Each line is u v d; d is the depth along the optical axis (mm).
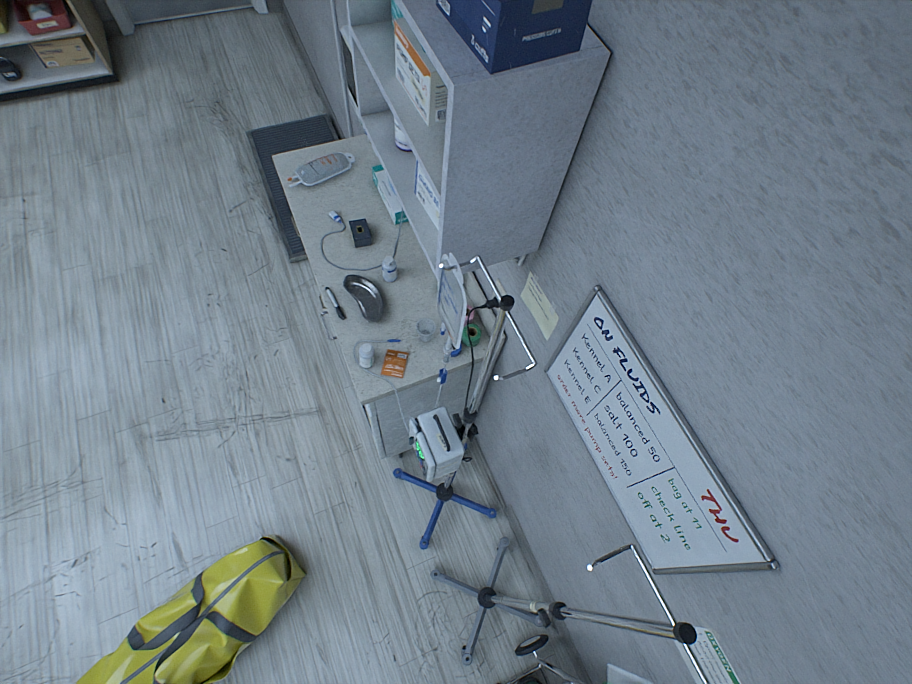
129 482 2162
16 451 2180
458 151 739
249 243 2780
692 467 834
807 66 471
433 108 880
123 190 2873
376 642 1972
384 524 2173
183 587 1832
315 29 2810
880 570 576
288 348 2512
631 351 889
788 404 620
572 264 999
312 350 2518
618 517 1189
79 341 2435
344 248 1705
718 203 618
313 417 2362
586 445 1196
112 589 1977
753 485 725
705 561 890
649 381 868
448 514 2214
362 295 1625
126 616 1940
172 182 2930
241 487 2192
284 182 1816
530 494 1828
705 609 960
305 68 3488
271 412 2355
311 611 2001
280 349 2505
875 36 415
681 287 729
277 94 3345
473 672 1954
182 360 2435
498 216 928
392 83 960
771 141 528
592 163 829
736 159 574
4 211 2740
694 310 719
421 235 1076
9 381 2317
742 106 546
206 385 2388
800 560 688
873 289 482
